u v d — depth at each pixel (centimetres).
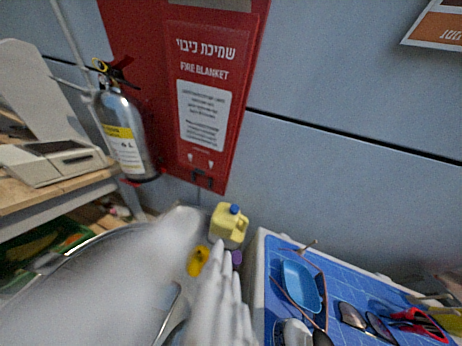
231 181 56.5
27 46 41.6
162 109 45.7
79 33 42.0
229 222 42.5
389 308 32.0
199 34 28.5
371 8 21.8
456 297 35.9
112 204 85.8
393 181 35.1
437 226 37.8
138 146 42.3
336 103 30.1
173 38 30.6
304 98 31.6
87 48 44.1
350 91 28.2
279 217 59.0
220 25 26.6
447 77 23.0
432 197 34.1
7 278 53.6
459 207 33.3
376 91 26.9
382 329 26.2
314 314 27.3
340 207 45.3
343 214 46.5
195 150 48.3
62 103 52.6
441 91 24.1
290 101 32.9
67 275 24.2
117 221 87.2
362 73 26.2
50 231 72.0
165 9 28.1
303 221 55.2
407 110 26.9
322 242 58.6
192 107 38.9
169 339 25.9
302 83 30.2
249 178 52.0
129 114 36.0
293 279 32.4
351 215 45.6
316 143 36.4
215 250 9.3
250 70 30.8
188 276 42.5
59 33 44.5
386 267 53.8
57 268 21.1
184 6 26.8
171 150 56.0
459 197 32.2
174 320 33.5
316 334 16.7
